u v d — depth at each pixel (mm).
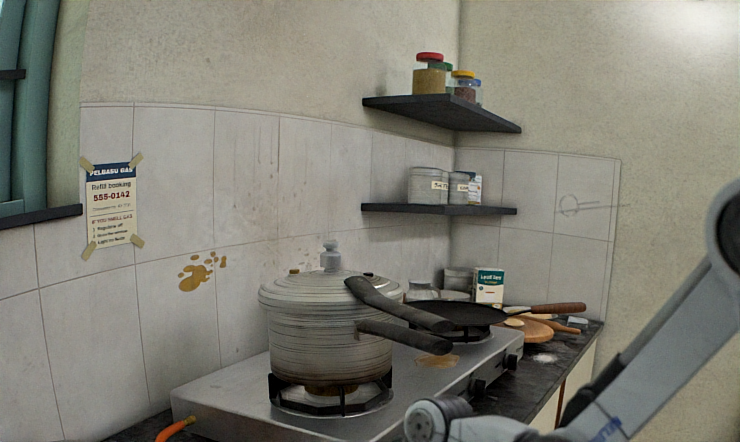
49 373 747
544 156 1703
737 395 1725
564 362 1375
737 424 1763
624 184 1626
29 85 603
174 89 777
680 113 1420
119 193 762
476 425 366
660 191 1578
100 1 549
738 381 1705
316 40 1039
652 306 1759
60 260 706
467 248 1982
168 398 1009
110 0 564
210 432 848
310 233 1266
